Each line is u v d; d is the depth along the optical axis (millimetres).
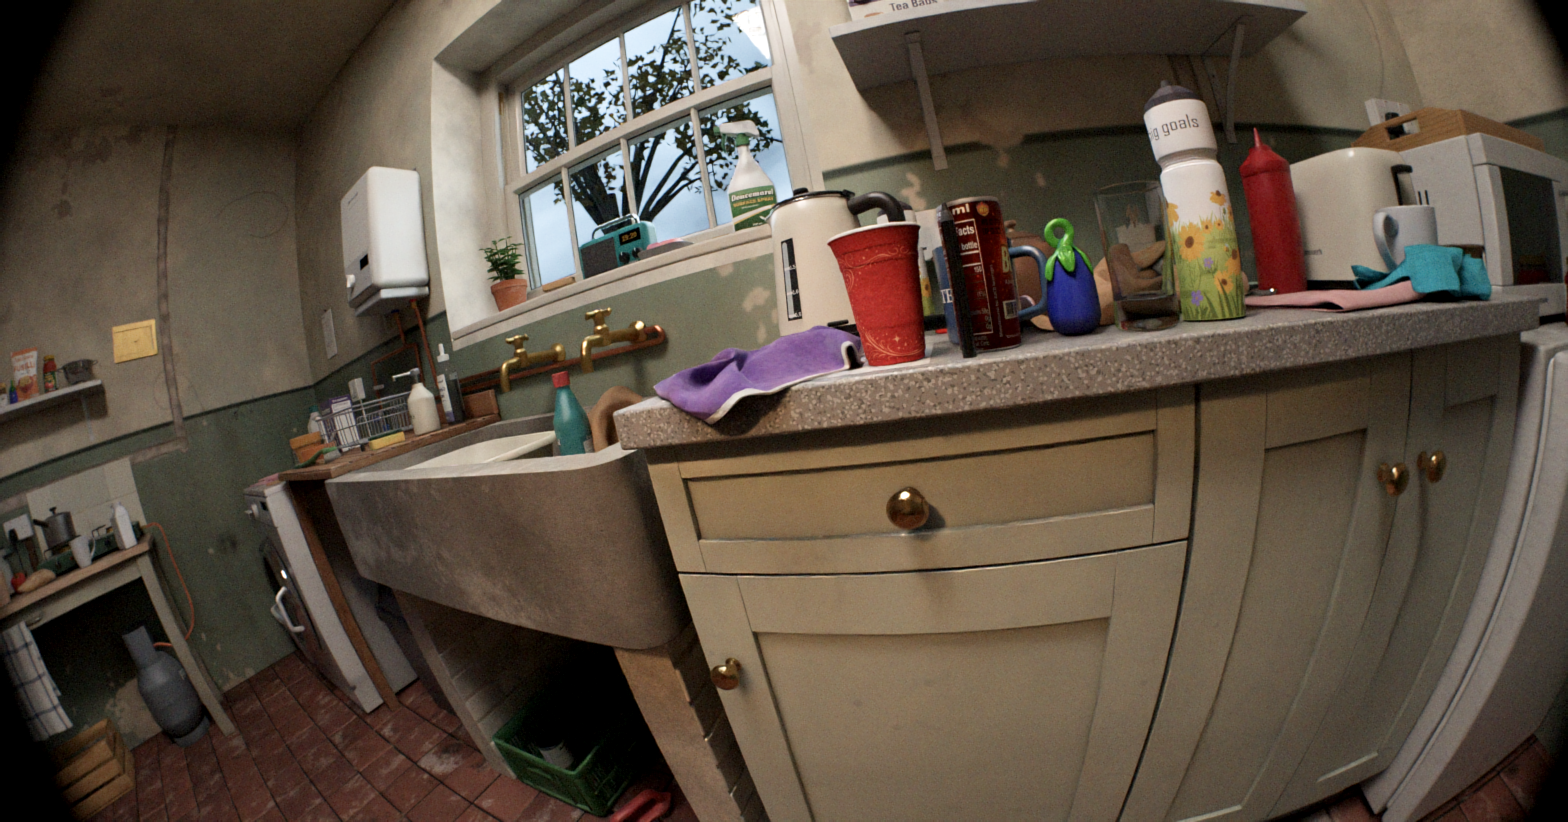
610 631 489
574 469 445
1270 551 310
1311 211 399
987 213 337
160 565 777
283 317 1546
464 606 592
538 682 1056
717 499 459
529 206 1482
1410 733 235
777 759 517
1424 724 212
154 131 636
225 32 605
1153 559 342
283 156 1422
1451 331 174
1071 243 354
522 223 1393
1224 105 586
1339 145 502
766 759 523
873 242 356
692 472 451
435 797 766
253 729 777
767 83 1077
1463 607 196
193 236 998
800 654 474
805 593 445
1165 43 560
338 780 719
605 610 482
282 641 1295
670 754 615
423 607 803
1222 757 354
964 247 348
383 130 1208
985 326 355
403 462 897
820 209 609
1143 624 355
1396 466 224
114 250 579
